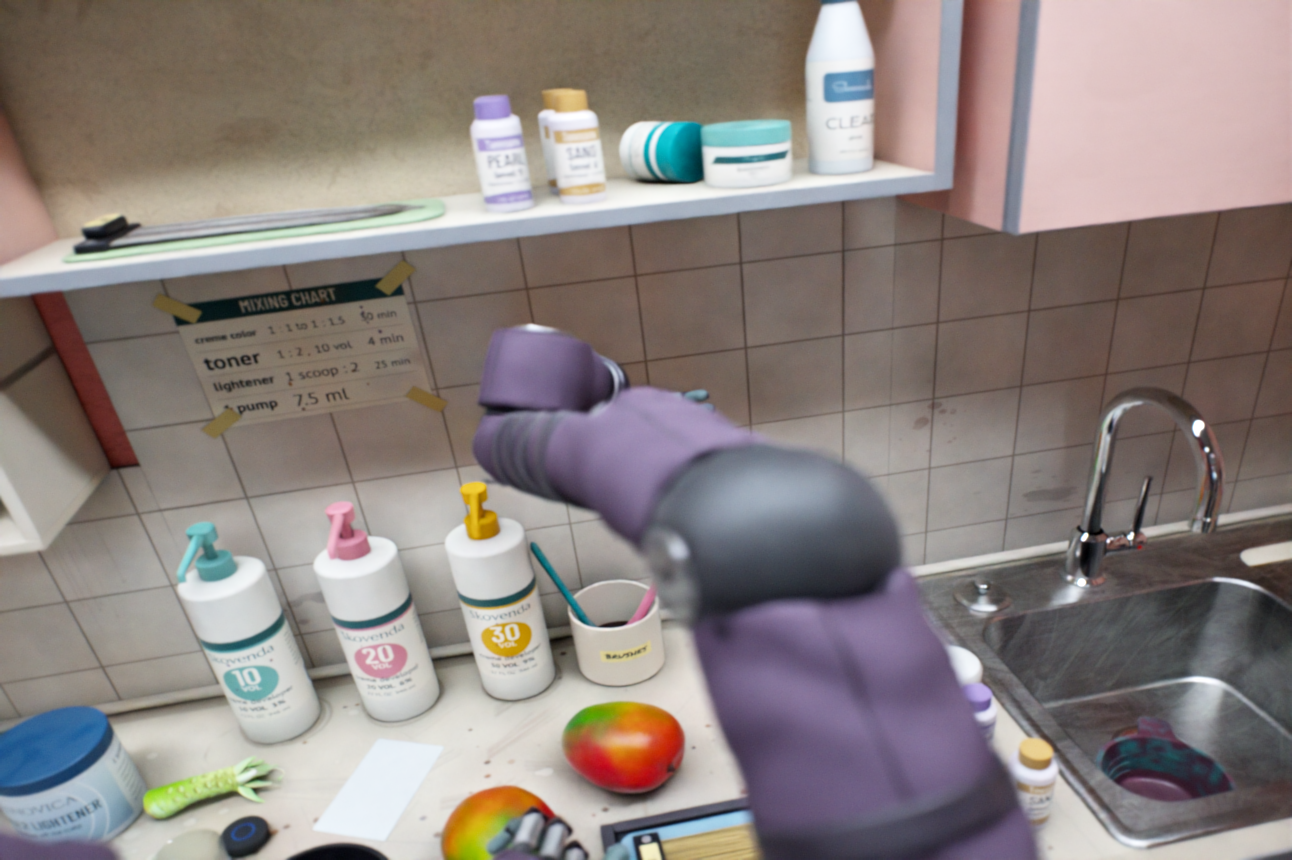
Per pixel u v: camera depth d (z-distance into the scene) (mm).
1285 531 1194
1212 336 1080
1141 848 768
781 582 311
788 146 740
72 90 747
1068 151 700
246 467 936
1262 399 1142
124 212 800
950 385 1046
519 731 963
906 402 1046
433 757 936
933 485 1113
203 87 764
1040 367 1057
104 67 744
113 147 774
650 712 869
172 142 780
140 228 754
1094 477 1054
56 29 725
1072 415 1099
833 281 956
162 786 888
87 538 942
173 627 1013
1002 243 970
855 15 717
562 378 656
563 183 728
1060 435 1111
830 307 970
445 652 1086
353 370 906
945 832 283
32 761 825
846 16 714
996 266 982
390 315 886
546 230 705
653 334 948
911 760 291
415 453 964
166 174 792
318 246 679
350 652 946
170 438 906
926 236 950
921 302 987
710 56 827
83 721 872
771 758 307
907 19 733
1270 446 1183
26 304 810
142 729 1014
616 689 1013
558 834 657
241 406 903
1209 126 711
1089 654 1127
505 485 659
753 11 815
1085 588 1113
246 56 759
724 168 737
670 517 338
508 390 650
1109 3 650
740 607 317
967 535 1162
